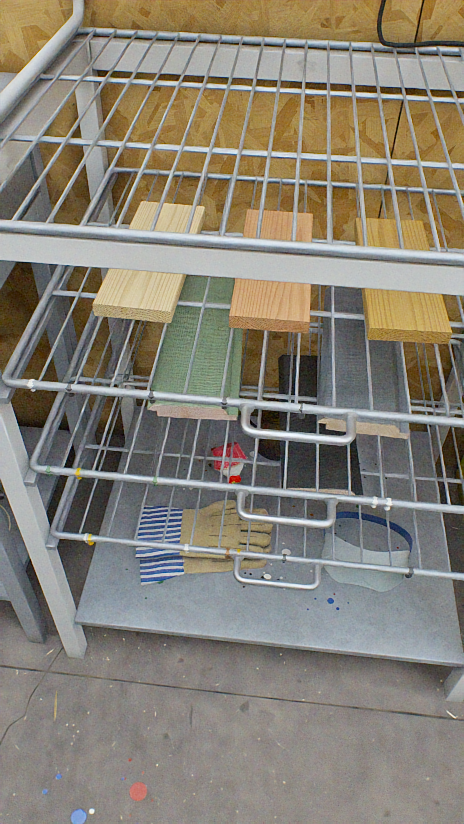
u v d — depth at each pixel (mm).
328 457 997
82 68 911
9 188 885
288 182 1041
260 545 1201
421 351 1296
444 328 751
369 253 533
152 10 912
